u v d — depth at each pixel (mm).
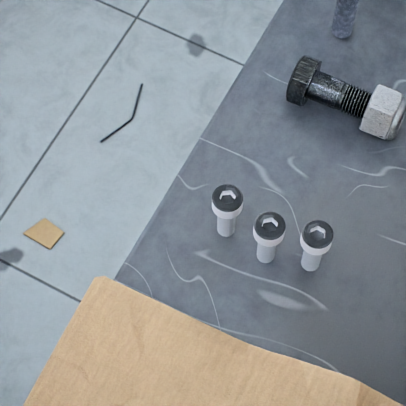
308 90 455
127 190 1451
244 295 429
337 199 448
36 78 1533
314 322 424
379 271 433
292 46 483
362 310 426
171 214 445
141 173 1463
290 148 459
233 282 432
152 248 439
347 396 399
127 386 409
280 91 472
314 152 458
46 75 1536
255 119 466
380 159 457
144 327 419
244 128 464
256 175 453
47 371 414
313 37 485
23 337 1358
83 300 427
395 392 411
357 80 475
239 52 1552
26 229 1426
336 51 482
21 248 1414
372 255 437
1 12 1586
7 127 1497
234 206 410
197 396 401
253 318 425
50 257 1407
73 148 1481
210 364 409
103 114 1506
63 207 1440
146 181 1457
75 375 412
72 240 1418
